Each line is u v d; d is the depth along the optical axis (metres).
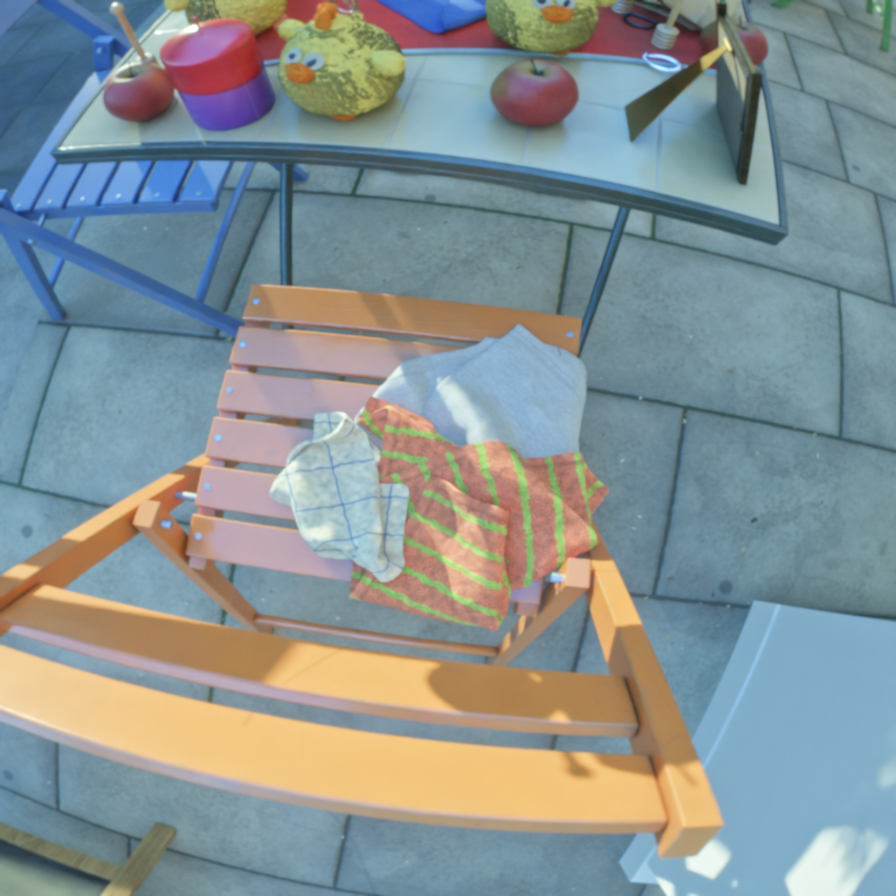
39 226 0.684
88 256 0.772
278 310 0.651
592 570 0.547
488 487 0.585
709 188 0.403
